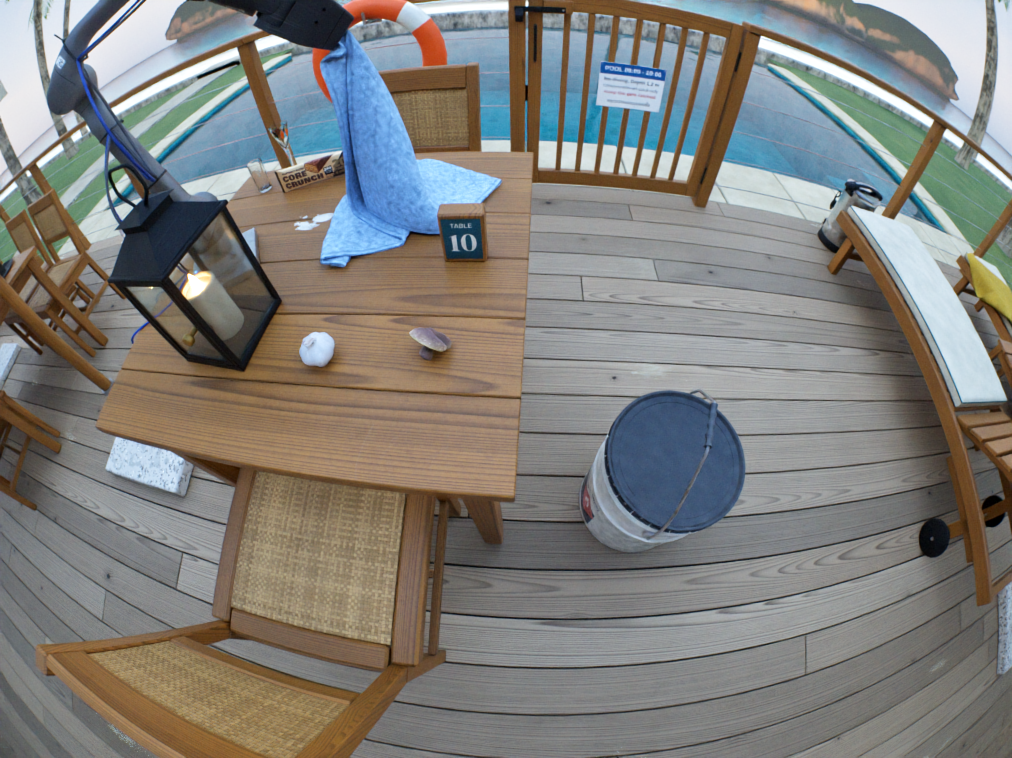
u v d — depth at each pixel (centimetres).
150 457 113.4
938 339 98.2
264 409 48.0
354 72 45.6
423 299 57.3
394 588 62.4
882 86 101.4
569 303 154.7
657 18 113.2
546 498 114.8
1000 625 55.3
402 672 52.7
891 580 87.3
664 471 78.1
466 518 114.1
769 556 102.0
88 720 53.8
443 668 88.7
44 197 101.2
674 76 135.4
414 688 85.2
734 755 67.0
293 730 28.7
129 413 47.5
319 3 33.9
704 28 112.3
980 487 96.7
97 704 15.8
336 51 42.1
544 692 84.6
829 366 136.7
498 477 43.2
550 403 131.6
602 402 131.4
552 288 159.1
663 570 101.4
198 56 114.6
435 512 113.0
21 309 56.8
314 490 71.9
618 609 96.4
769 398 129.9
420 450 45.0
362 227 64.9
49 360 150.4
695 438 81.7
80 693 15.7
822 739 62.4
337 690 41.6
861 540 97.7
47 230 116.9
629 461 79.7
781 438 121.2
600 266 165.9
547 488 116.4
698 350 141.9
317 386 49.9
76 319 130.3
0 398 83.8
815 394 129.9
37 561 86.1
